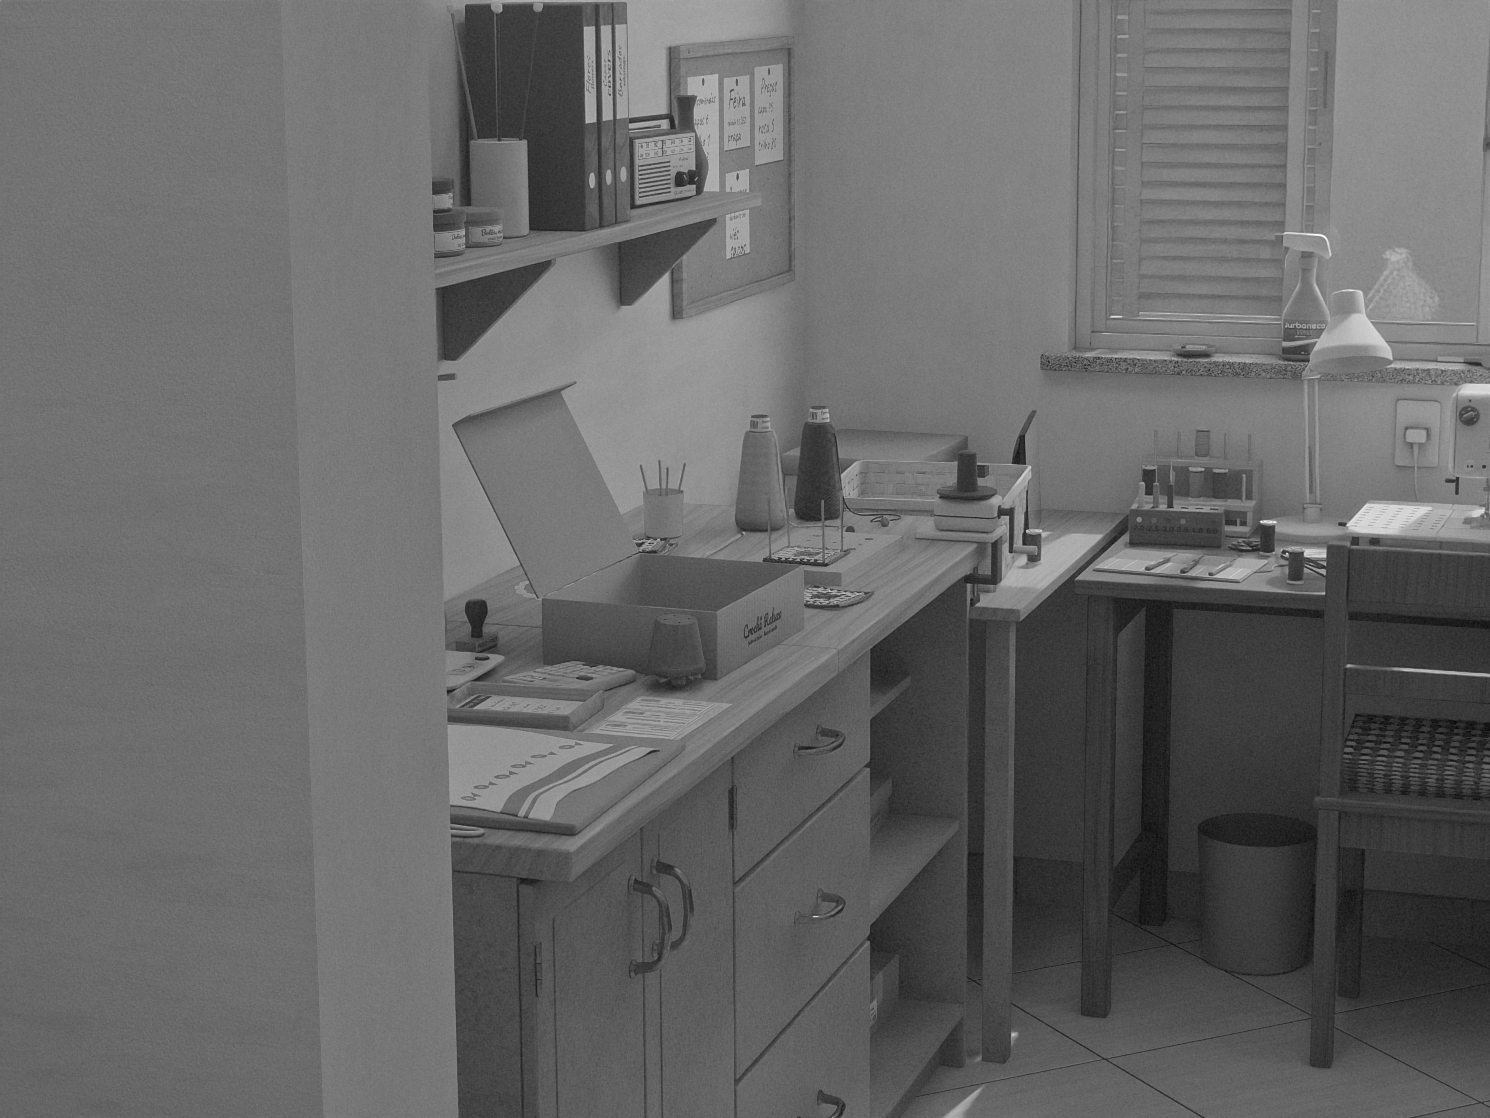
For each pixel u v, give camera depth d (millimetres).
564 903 2993
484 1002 2952
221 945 1381
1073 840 5522
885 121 5371
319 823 1359
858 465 5039
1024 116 5286
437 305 3943
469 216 3715
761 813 3596
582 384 4454
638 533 4475
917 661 4629
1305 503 5144
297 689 1341
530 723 3328
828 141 5413
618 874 3132
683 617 3520
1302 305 5174
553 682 3477
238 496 1332
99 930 1402
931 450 5207
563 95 3910
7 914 1417
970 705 5536
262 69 1287
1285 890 5121
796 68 5355
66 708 1384
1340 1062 4754
